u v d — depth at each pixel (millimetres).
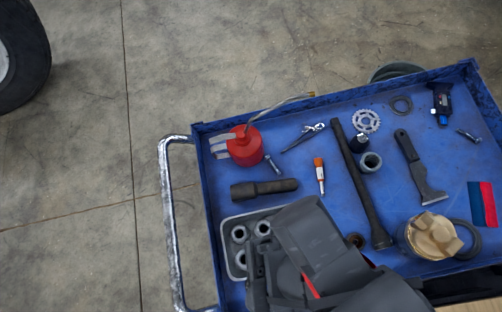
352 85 1745
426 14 1858
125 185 1678
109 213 1633
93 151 1769
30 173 1762
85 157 1761
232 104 1782
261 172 765
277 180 724
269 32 1930
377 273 268
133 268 1524
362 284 266
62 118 1868
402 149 739
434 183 714
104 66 1970
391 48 1802
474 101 770
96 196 1673
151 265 1520
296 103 766
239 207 741
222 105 1786
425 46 1784
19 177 1760
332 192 730
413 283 229
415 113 777
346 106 802
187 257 1515
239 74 1847
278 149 781
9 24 1492
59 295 1516
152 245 1553
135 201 1642
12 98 1816
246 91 1802
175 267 617
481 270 1249
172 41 1984
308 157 766
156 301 1461
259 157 748
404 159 740
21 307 1515
